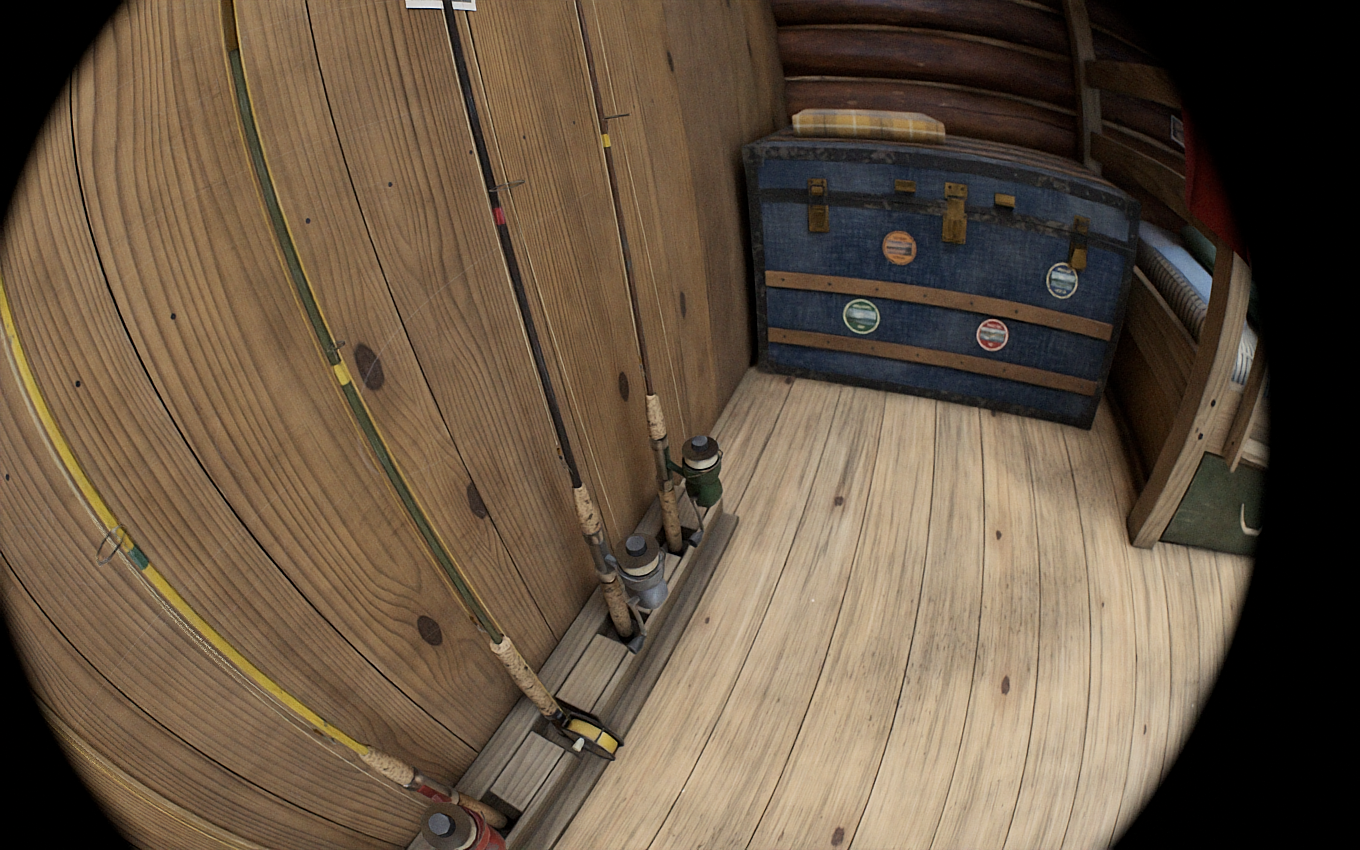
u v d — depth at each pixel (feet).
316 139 0.961
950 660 1.947
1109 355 2.408
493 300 1.638
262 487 1.024
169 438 0.790
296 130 0.905
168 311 0.745
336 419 1.199
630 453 2.676
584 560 2.442
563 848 1.632
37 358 0.446
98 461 0.622
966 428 3.193
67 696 0.430
